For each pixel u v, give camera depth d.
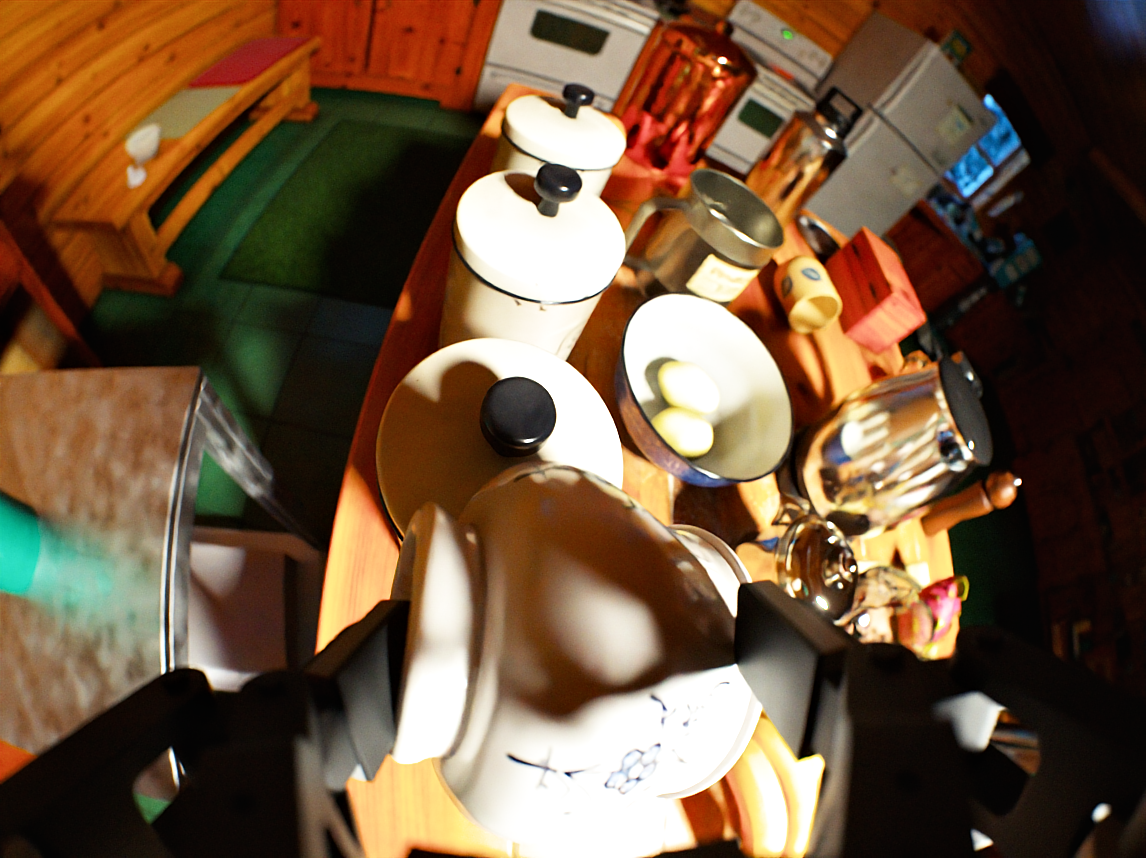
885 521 0.364
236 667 0.611
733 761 0.089
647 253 0.477
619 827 0.266
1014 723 0.306
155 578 0.216
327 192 1.419
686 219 0.404
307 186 1.391
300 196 1.360
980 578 2.254
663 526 0.104
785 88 1.727
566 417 0.200
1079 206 2.009
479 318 0.269
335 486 1.079
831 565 0.295
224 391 1.008
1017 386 3.728
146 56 0.527
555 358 0.216
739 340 0.431
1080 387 2.824
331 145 1.526
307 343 1.185
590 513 0.084
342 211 1.413
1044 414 3.317
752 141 2.070
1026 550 2.944
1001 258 2.210
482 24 1.493
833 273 0.706
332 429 1.131
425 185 1.626
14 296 0.304
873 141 1.813
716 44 0.435
